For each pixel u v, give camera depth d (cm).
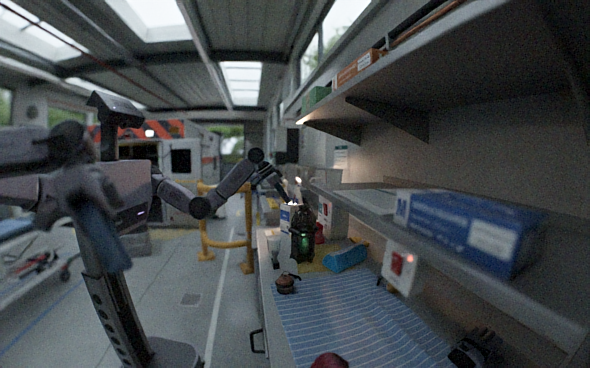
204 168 518.8
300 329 47.0
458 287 48.3
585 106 14.1
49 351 65.6
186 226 361.0
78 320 103.7
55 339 77.0
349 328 46.4
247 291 188.8
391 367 32.3
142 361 70.7
